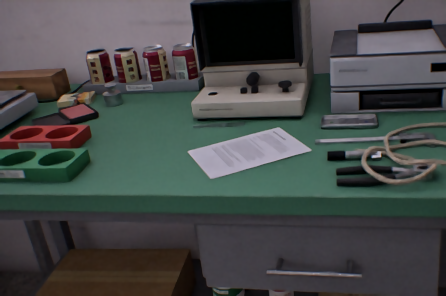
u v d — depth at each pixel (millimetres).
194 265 1703
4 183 986
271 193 846
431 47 1095
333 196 820
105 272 1502
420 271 902
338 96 1130
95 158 1053
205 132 1124
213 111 1169
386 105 1121
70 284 1466
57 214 994
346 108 1138
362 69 1093
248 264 967
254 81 1214
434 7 1339
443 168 866
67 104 1395
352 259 918
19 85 1477
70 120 1250
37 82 1466
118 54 1427
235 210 866
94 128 1219
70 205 929
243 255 960
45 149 1046
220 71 1251
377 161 914
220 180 907
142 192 895
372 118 1087
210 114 1174
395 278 919
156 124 1202
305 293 1523
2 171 983
